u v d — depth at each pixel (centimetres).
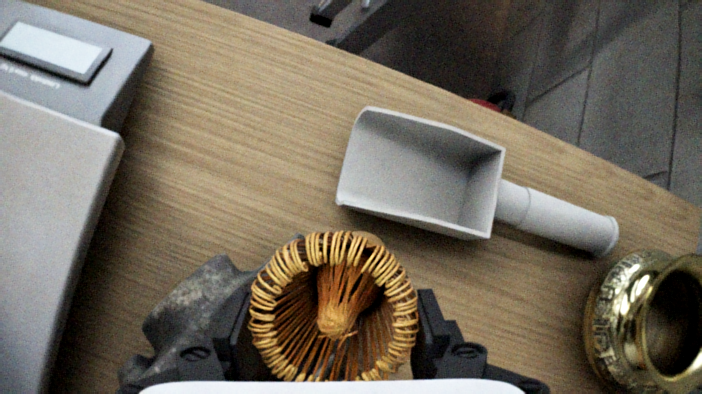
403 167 40.9
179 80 39.6
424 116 42.8
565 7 109.4
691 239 46.5
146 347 36.5
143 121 38.7
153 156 38.5
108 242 37.0
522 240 42.9
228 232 38.8
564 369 42.1
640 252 38.8
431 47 141.2
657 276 36.6
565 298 42.9
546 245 43.3
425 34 141.4
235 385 12.8
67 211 29.8
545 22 118.4
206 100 39.8
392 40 139.4
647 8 76.3
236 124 40.0
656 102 68.7
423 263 41.1
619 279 37.4
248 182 39.5
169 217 38.1
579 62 96.2
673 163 61.6
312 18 122.8
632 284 36.9
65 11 38.6
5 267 28.5
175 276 37.6
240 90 40.4
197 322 29.3
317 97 41.4
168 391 12.4
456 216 41.8
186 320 29.5
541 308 42.4
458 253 41.7
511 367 41.2
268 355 18.0
